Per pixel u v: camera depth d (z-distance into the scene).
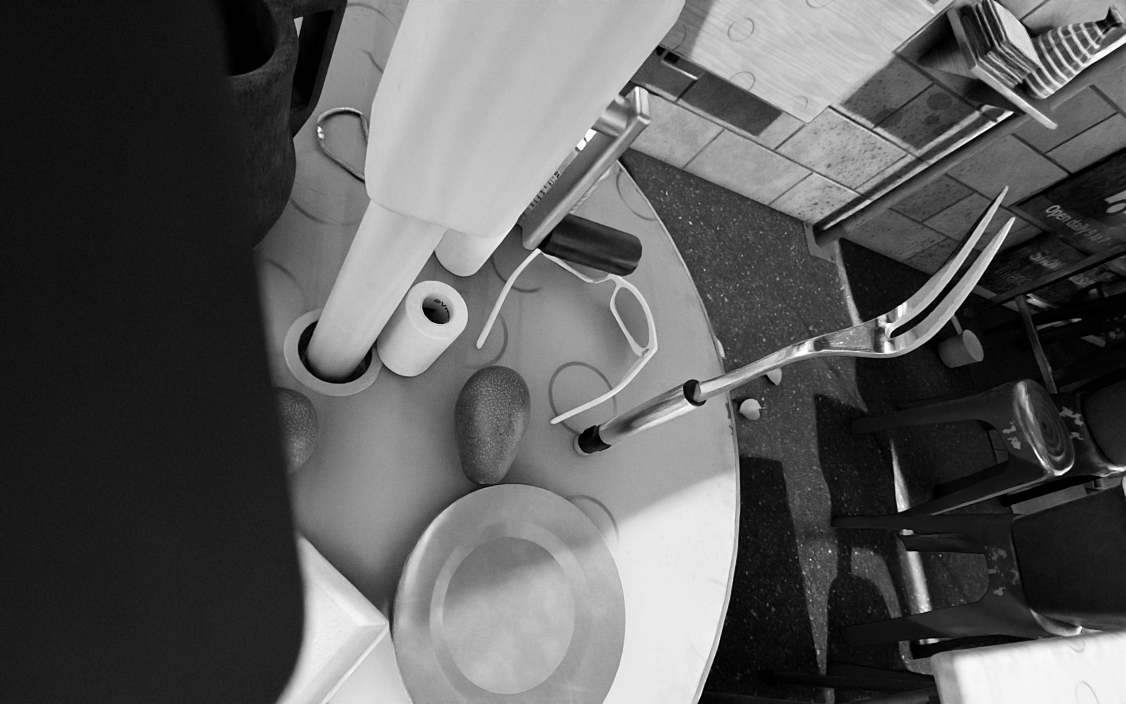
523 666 0.426
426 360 0.435
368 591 0.396
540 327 0.544
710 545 0.556
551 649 0.440
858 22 1.411
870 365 2.185
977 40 1.443
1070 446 1.736
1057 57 1.468
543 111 0.202
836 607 1.669
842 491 1.856
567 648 0.447
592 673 0.440
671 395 0.415
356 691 0.373
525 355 0.525
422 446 0.449
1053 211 2.256
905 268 2.593
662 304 0.636
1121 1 1.492
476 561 0.435
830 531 1.765
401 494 0.429
